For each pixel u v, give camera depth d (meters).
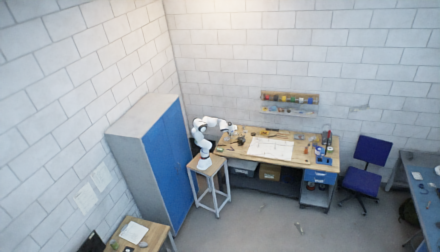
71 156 2.349
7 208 1.875
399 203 3.784
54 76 2.094
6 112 1.790
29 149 1.975
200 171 3.409
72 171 2.380
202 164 3.415
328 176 3.308
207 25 3.384
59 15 2.066
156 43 3.376
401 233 3.416
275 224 3.717
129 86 2.984
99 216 2.785
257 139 3.839
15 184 1.908
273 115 3.906
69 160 2.334
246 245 3.504
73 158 2.373
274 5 2.983
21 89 1.871
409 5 2.582
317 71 3.289
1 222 1.847
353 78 3.203
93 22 2.388
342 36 2.951
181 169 3.521
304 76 3.385
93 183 2.645
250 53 3.430
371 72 3.085
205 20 3.352
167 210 3.284
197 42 3.578
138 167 2.854
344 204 3.867
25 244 2.037
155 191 3.047
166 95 3.211
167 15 3.476
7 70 1.762
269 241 3.518
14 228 1.940
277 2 2.954
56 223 2.285
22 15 1.806
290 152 3.542
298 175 4.155
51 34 2.024
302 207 3.901
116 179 2.974
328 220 3.681
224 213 3.954
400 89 3.095
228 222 3.820
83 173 2.505
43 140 2.074
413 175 3.152
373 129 3.521
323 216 3.741
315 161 3.383
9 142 1.833
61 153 2.246
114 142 2.714
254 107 3.929
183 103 4.322
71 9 2.159
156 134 2.816
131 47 2.928
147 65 3.255
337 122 3.633
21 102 1.876
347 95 3.351
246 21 3.195
